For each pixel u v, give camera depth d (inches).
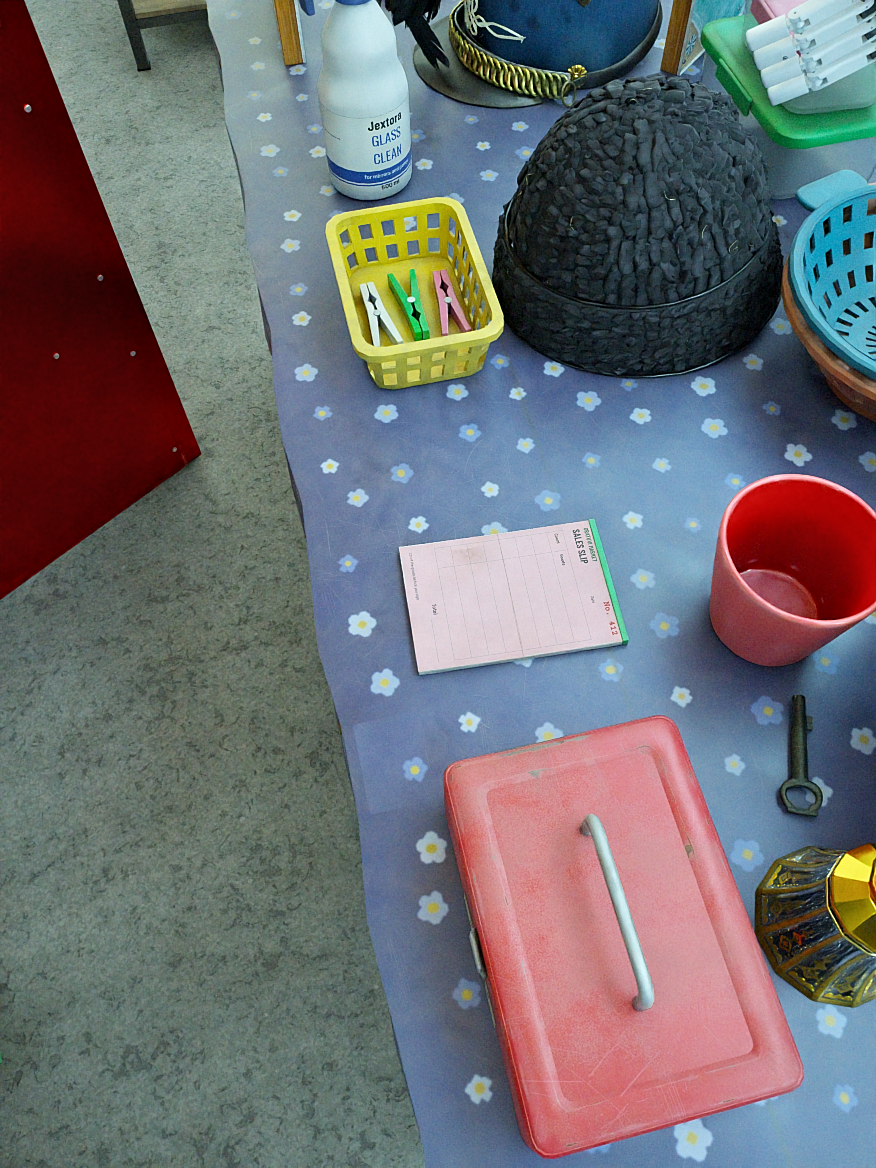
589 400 29.03
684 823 19.59
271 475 64.68
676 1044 17.52
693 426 28.45
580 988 18.05
